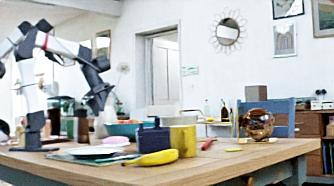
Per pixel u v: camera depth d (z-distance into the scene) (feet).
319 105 11.557
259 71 14.220
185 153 3.465
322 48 12.880
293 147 4.035
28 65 3.984
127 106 18.309
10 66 26.706
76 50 4.455
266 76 14.051
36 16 19.965
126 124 4.887
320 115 11.259
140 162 2.948
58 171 2.843
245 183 3.583
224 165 2.988
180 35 16.437
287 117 11.775
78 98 20.863
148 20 17.652
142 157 2.953
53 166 2.933
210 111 15.425
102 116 5.663
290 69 13.524
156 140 3.904
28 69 3.989
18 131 4.411
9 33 23.573
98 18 19.986
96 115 4.636
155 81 18.733
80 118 4.984
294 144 4.243
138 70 18.204
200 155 3.634
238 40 14.778
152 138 3.877
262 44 14.183
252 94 12.982
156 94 18.737
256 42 14.329
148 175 2.601
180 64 16.336
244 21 14.653
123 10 18.757
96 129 5.659
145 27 17.673
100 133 5.637
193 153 3.517
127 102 18.316
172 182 2.422
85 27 20.694
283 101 6.384
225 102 15.028
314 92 12.997
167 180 2.418
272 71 13.920
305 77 13.198
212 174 2.798
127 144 4.659
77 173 2.674
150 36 18.374
